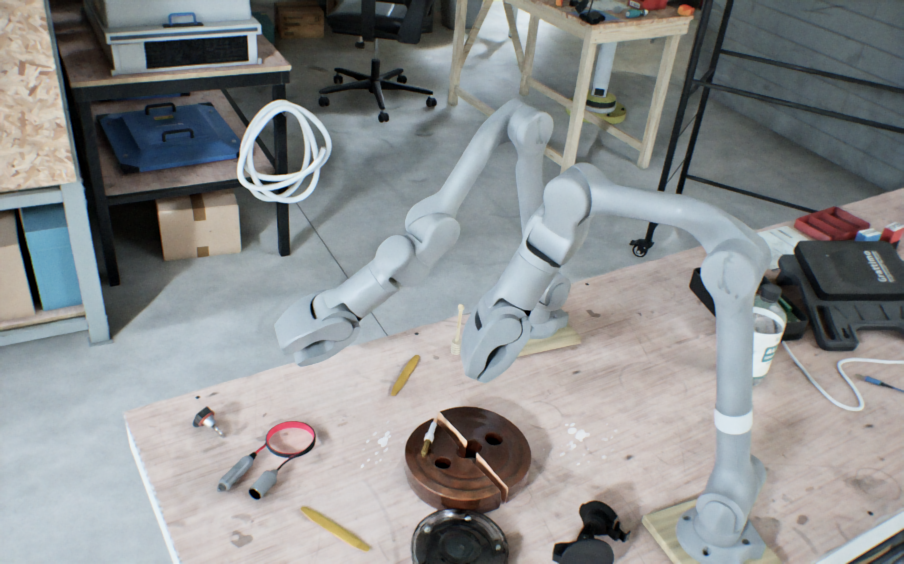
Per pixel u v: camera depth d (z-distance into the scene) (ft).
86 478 7.455
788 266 5.845
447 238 4.226
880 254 5.903
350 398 4.655
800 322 5.384
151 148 10.179
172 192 9.674
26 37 7.082
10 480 7.367
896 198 7.497
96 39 9.569
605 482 4.271
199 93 12.234
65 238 8.488
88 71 8.705
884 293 5.636
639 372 5.063
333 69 17.011
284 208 10.448
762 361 4.904
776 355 5.324
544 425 4.596
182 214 10.250
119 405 8.273
